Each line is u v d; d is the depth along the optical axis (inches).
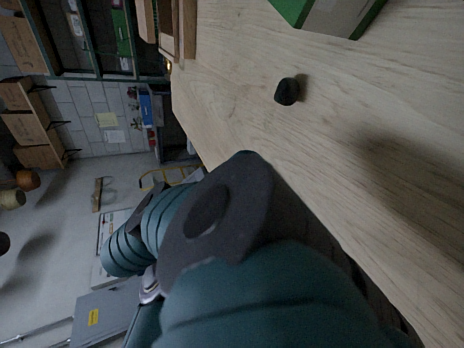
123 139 120.00
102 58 92.15
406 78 4.31
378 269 5.56
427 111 4.08
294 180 8.13
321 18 4.20
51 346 49.06
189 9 14.80
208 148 17.89
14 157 102.52
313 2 3.85
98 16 83.04
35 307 56.52
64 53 85.83
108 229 79.60
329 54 5.83
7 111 83.70
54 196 90.73
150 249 2.31
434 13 3.77
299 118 7.32
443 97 3.84
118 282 64.61
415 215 4.56
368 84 5.01
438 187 4.12
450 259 4.14
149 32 15.79
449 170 3.93
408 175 4.56
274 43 7.87
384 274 5.43
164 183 3.01
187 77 20.38
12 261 65.75
